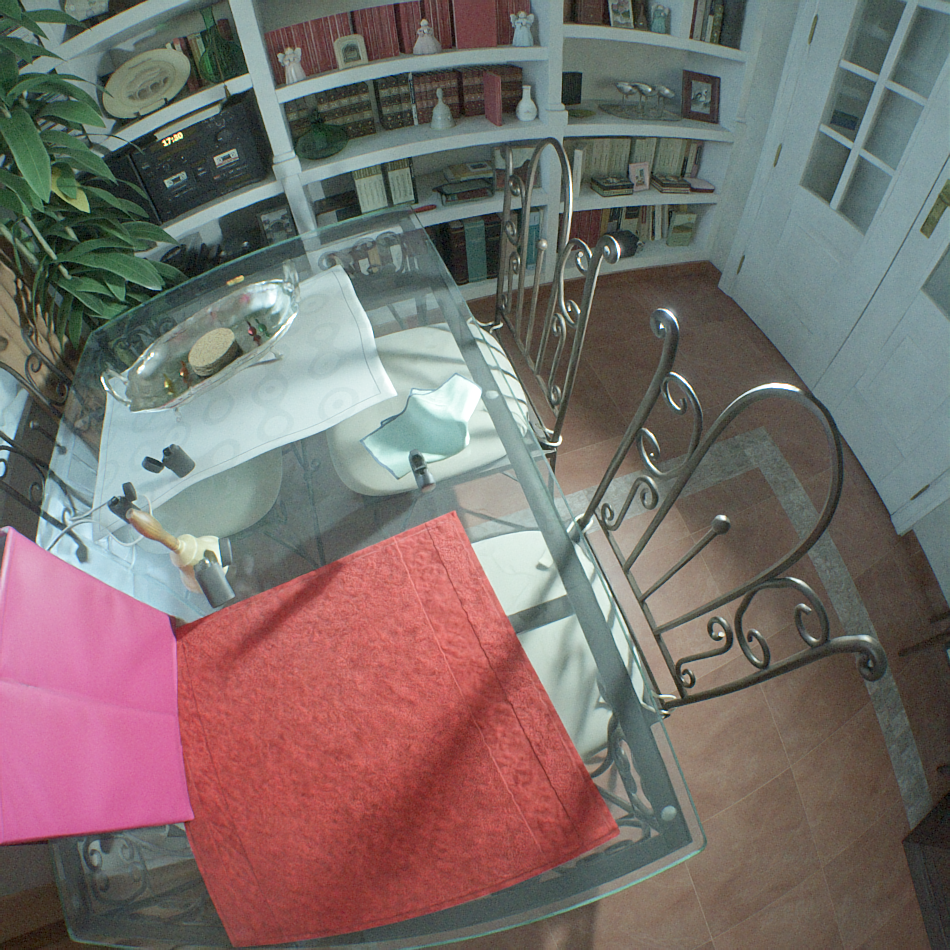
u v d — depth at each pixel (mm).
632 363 1647
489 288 1729
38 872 406
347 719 444
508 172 752
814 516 1306
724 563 1261
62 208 611
